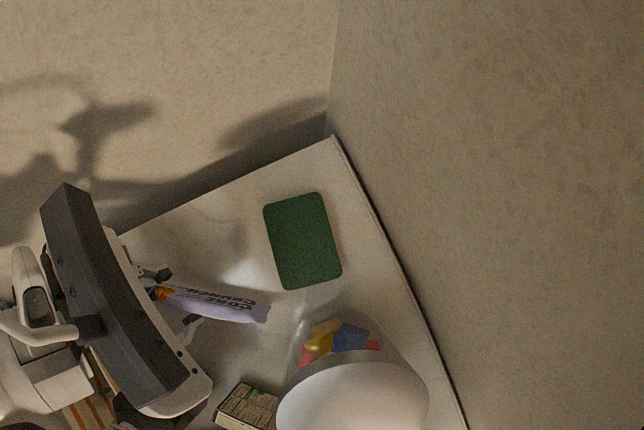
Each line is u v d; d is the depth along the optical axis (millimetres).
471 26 75
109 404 572
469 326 167
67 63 94
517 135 77
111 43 105
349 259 281
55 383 65
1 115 79
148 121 186
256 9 139
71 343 93
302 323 263
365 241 286
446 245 170
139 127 186
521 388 94
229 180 432
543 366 74
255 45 170
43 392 51
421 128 146
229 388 239
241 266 280
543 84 57
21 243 212
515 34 58
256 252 284
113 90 136
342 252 283
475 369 171
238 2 128
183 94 181
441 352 266
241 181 304
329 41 203
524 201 83
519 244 92
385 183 249
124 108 157
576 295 57
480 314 145
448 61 98
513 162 84
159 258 281
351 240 286
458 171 126
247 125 281
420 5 94
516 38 59
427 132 141
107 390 633
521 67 63
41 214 91
